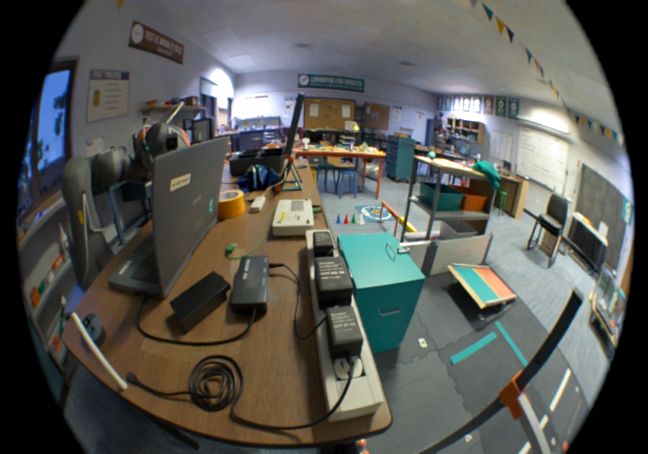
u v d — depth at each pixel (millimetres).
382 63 4797
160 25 1365
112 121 1124
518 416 130
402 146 3916
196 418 137
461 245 1515
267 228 545
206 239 476
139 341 190
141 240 437
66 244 525
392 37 3012
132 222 1706
